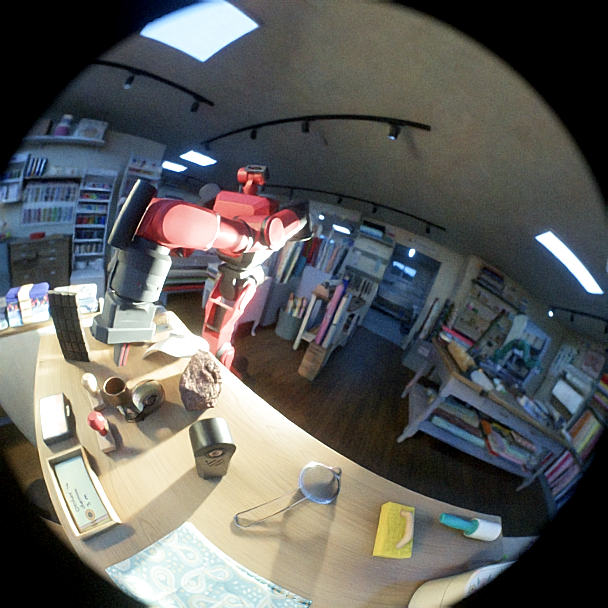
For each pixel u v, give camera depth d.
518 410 0.691
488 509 0.477
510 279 2.050
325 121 1.096
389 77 0.402
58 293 0.161
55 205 0.651
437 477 0.965
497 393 0.890
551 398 1.122
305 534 0.154
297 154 1.939
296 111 1.030
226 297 0.825
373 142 1.184
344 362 2.487
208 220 0.238
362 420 1.545
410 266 6.529
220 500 0.174
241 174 0.568
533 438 0.555
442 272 3.182
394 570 0.079
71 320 0.197
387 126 0.886
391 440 1.363
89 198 0.984
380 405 1.821
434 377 2.713
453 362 1.217
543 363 1.620
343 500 0.222
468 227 1.729
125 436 0.185
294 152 1.899
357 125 1.020
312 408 1.536
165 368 0.367
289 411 1.426
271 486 0.224
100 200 1.116
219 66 0.450
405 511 0.172
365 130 1.051
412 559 0.091
